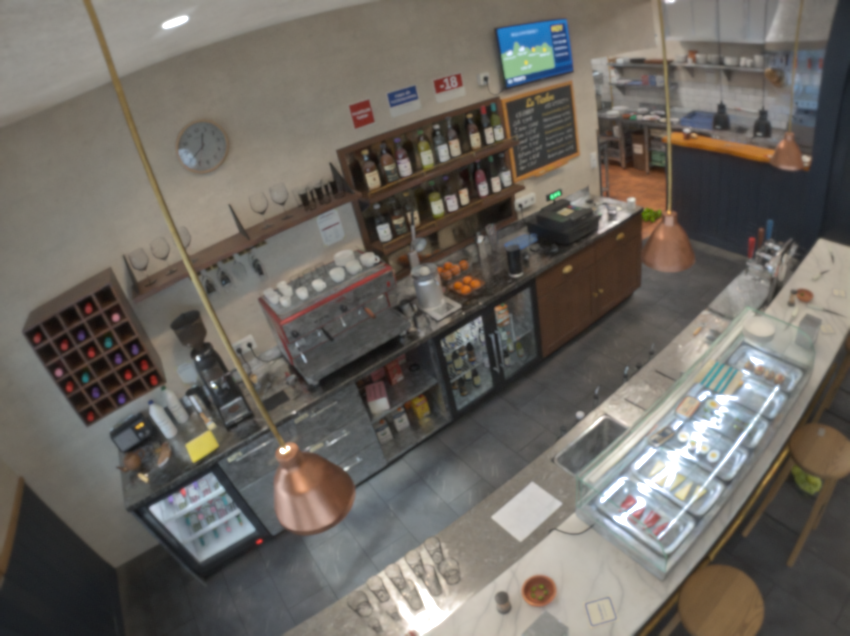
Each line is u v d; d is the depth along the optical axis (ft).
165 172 7.672
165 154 7.555
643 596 4.079
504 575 4.687
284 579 8.860
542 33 10.823
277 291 9.370
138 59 5.563
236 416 8.658
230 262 8.986
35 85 4.029
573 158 13.336
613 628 3.895
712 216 15.334
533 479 6.413
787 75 13.582
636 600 4.067
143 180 7.491
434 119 10.258
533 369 12.714
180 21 4.083
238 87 7.839
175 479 7.654
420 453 11.123
